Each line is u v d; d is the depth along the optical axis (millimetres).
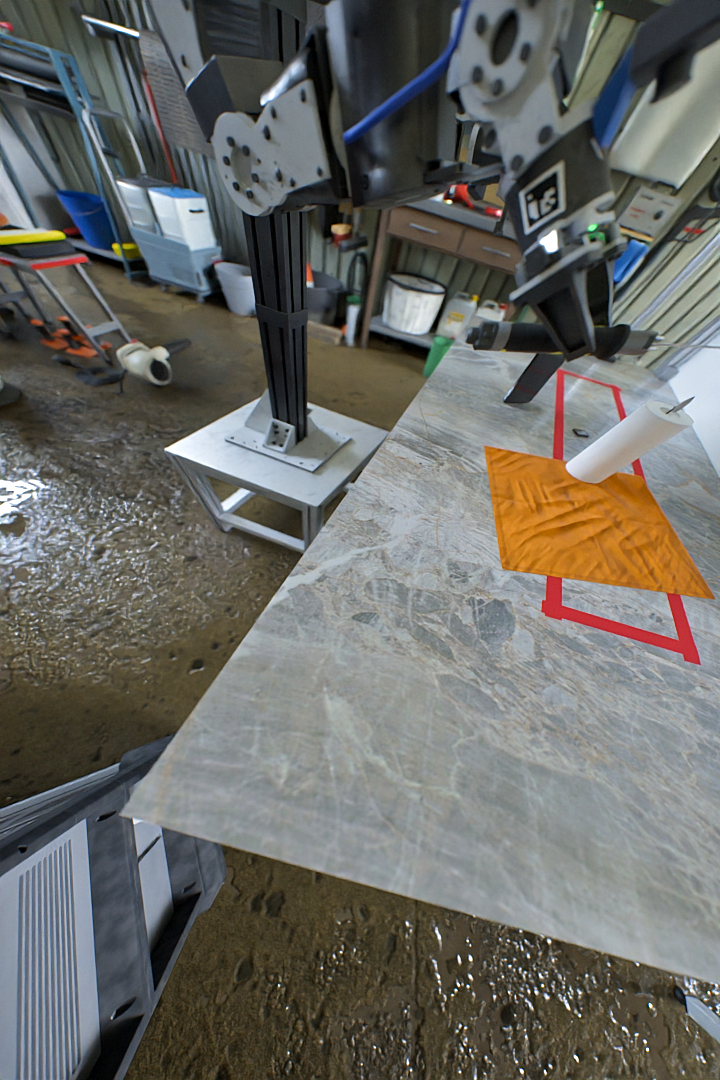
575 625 354
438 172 208
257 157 236
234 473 677
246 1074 502
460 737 263
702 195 1440
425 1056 544
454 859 217
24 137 1784
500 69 159
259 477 684
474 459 511
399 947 611
